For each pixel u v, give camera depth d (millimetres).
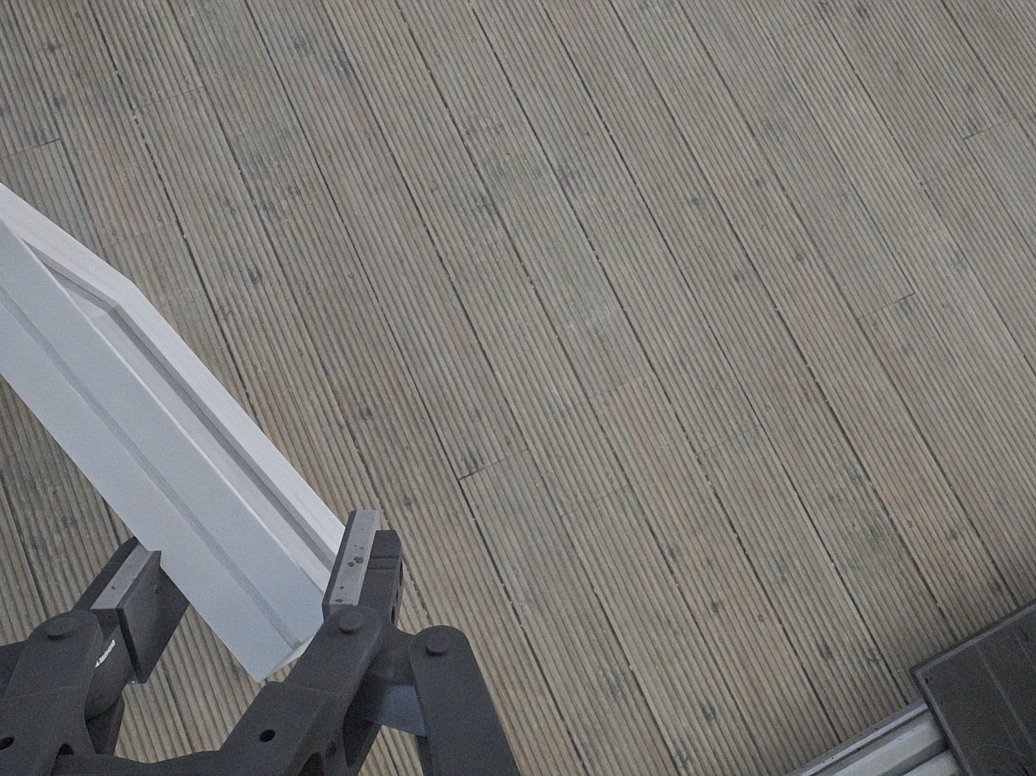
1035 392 318
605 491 293
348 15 329
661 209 322
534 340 304
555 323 306
